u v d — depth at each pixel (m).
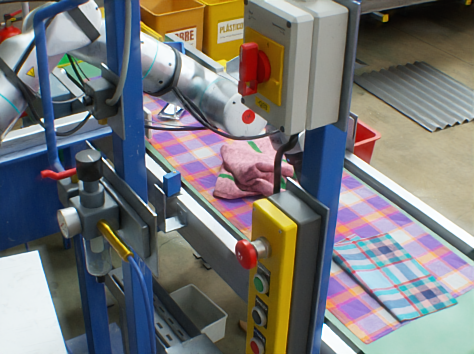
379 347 1.336
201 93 1.532
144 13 3.725
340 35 0.811
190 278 2.719
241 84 0.830
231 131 1.455
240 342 2.447
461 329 1.376
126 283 1.305
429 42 4.758
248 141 1.929
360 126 2.406
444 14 5.244
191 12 3.716
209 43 3.886
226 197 1.721
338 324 1.387
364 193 1.765
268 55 0.818
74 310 2.553
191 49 2.453
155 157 2.009
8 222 1.993
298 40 0.781
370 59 4.476
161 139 1.961
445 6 5.400
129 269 1.268
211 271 2.756
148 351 1.387
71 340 2.417
